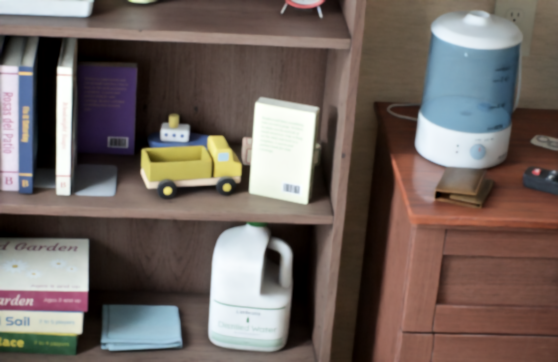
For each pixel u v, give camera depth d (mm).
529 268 2524
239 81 2815
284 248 2797
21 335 2745
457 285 2528
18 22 2446
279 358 2813
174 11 2547
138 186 2678
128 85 2734
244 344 2816
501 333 2567
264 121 2621
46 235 2931
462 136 2573
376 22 2810
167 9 2554
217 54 2788
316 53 2801
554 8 2822
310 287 2946
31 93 2531
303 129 2606
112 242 2948
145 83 2804
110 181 2684
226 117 2846
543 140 2744
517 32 2550
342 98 2575
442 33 2535
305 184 2648
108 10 2528
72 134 2644
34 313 2727
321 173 2783
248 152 2779
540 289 2544
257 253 2758
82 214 2595
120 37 2457
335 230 2637
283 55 2798
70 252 2843
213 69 2801
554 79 2887
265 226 2783
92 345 2804
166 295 2991
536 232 2483
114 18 2495
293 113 2599
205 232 2952
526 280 2534
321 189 2722
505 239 2485
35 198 2606
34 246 2853
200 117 2842
